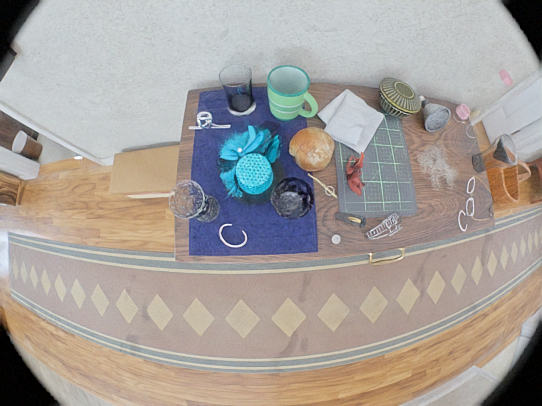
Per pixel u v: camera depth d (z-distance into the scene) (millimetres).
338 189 445
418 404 617
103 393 661
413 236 423
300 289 876
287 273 893
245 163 399
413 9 262
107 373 714
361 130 423
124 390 693
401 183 449
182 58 423
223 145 459
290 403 727
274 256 416
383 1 265
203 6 290
